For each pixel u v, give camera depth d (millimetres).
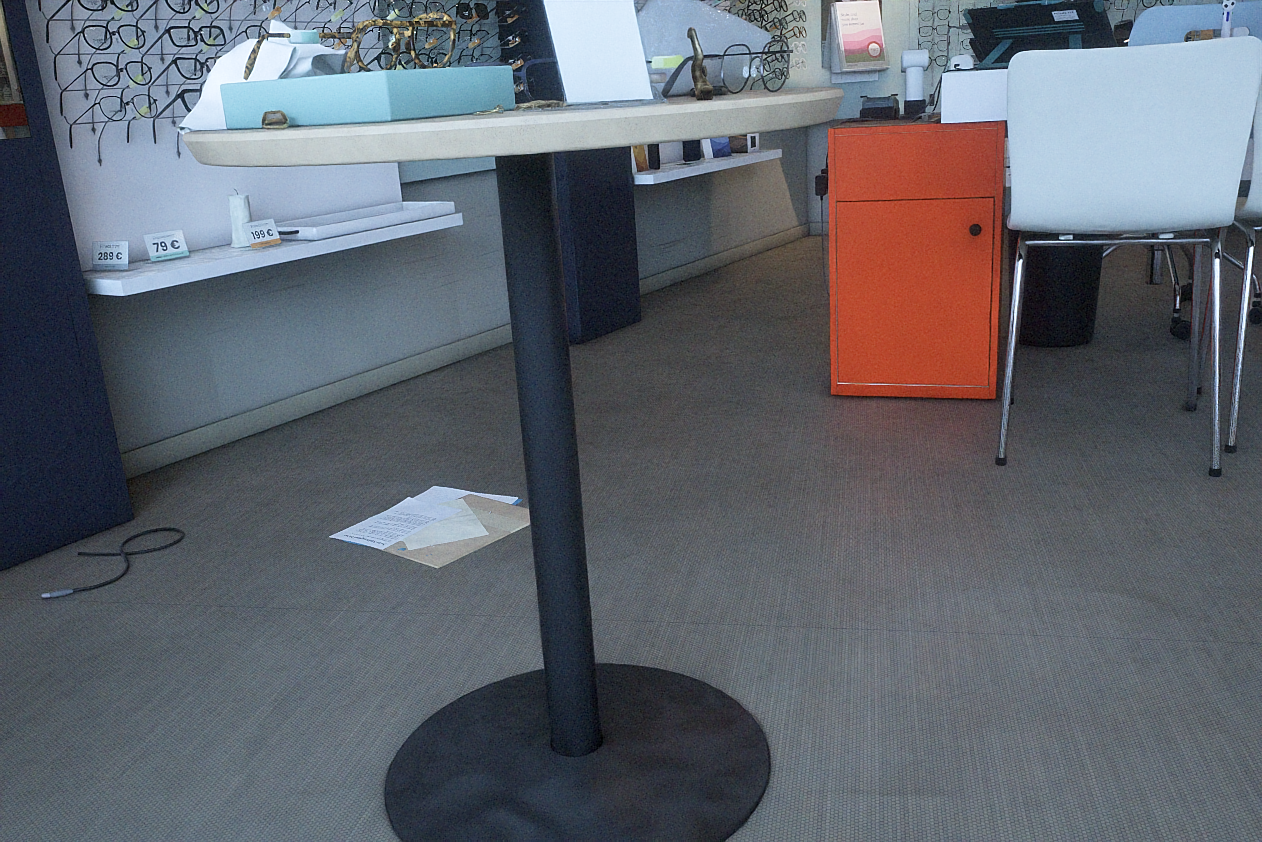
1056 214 2121
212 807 1314
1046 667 1494
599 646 1628
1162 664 1483
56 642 1753
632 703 1452
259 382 2800
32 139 2004
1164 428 2392
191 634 1750
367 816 1279
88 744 1463
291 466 2525
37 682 1633
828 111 1006
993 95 2440
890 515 2029
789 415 2654
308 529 2147
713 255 4682
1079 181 2063
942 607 1676
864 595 1730
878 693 1459
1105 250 3281
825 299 3949
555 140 836
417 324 3253
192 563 2023
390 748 1409
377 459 2533
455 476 2387
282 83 956
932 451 2346
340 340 3011
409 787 1312
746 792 1262
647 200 4224
